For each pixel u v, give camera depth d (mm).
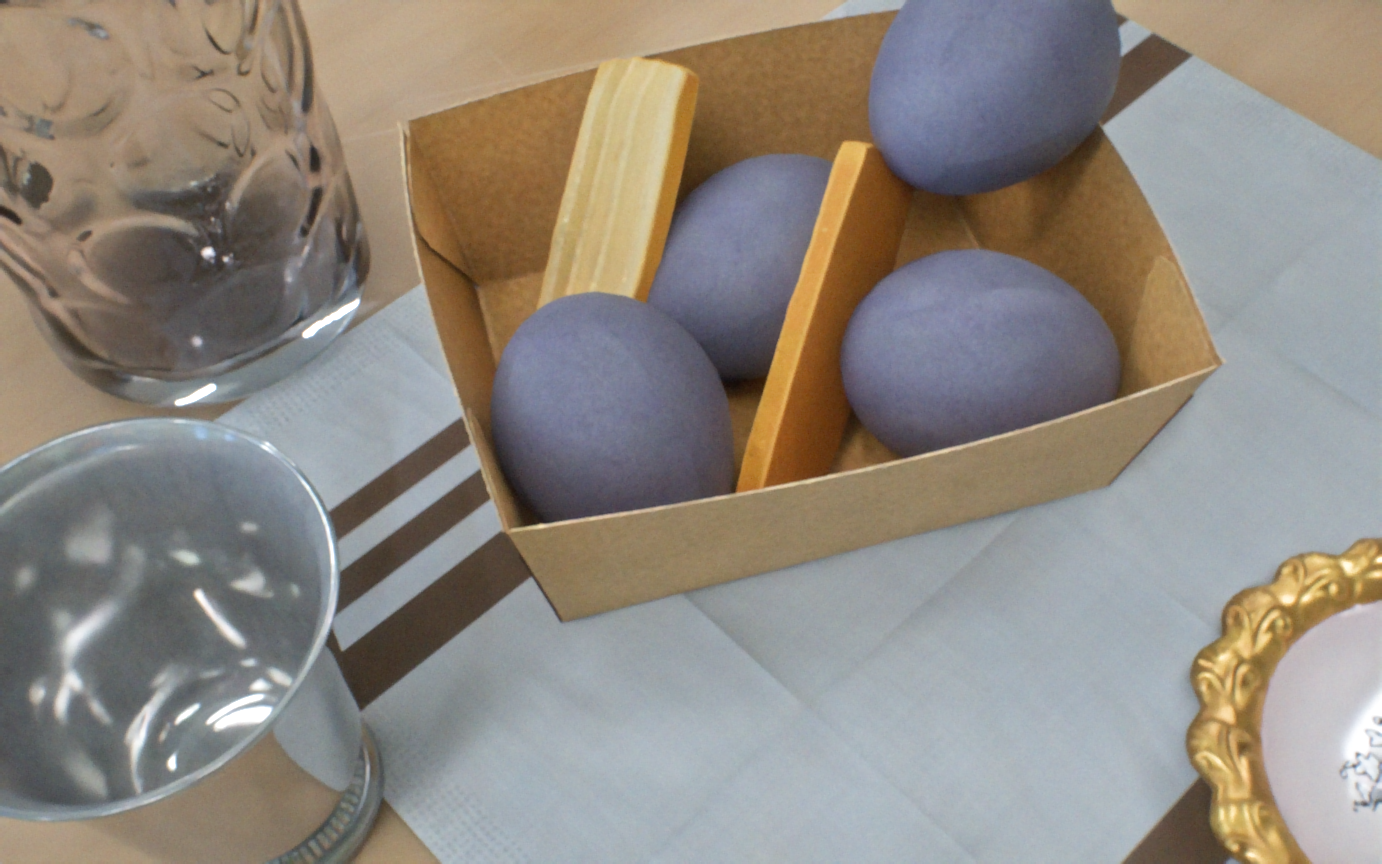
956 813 345
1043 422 349
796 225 376
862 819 344
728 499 322
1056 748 354
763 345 384
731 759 354
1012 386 342
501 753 356
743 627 374
